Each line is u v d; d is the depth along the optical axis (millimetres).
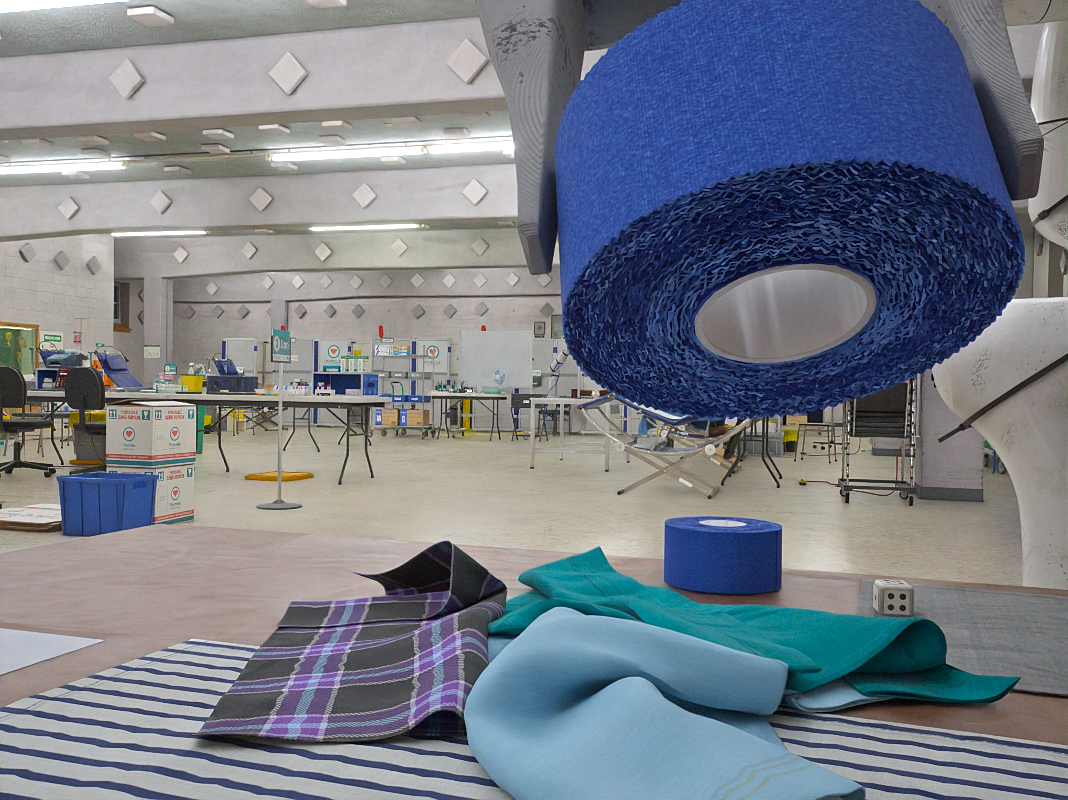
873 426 7579
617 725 290
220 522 5863
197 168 15112
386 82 8984
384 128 12556
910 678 407
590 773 265
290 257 21541
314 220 15284
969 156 137
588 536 5514
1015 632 497
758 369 176
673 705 299
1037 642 478
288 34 9249
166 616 508
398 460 10912
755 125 134
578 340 166
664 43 148
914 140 132
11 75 10109
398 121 11955
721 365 174
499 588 528
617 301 156
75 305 20290
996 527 6193
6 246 18557
